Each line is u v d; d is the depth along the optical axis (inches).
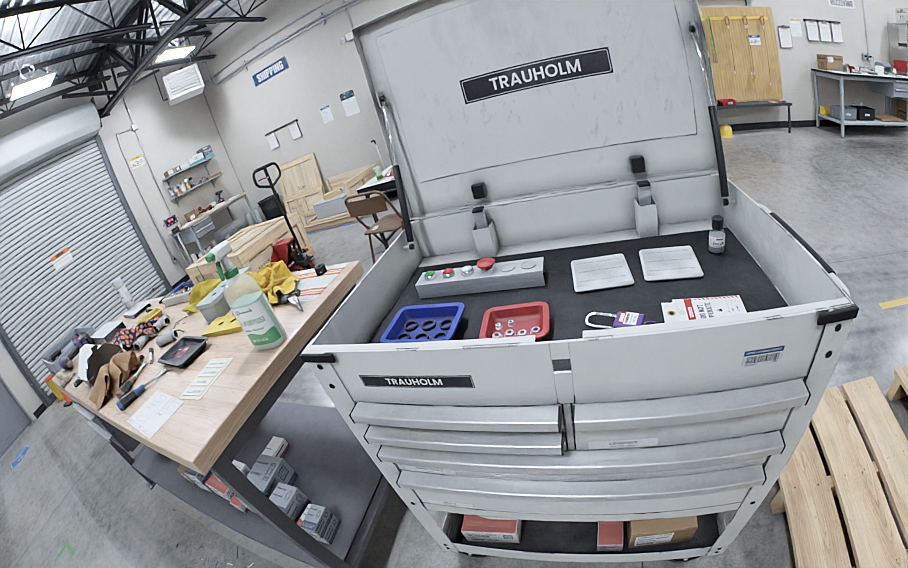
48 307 129.34
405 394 22.13
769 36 124.32
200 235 210.74
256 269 133.94
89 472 70.69
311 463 52.44
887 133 101.82
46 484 67.11
